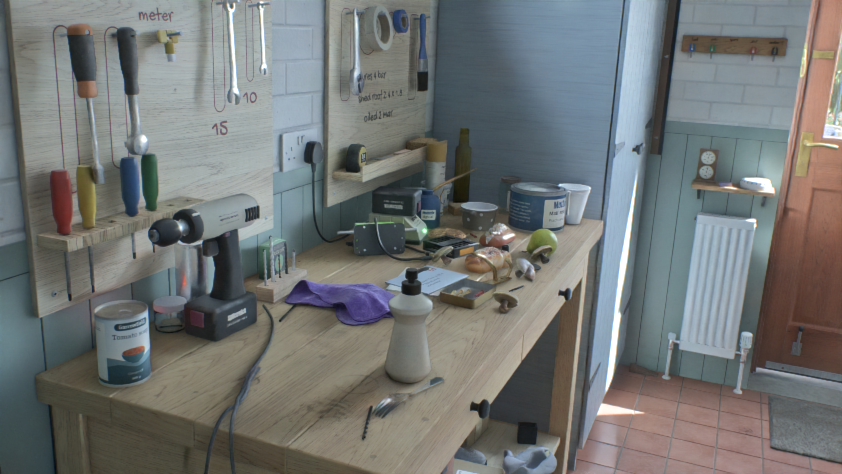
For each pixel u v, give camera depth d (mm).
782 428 2903
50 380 1131
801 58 2882
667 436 2824
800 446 2778
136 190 1212
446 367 1228
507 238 1933
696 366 3297
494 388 1459
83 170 1114
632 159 2718
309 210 1835
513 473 2116
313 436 1005
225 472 1063
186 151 1376
